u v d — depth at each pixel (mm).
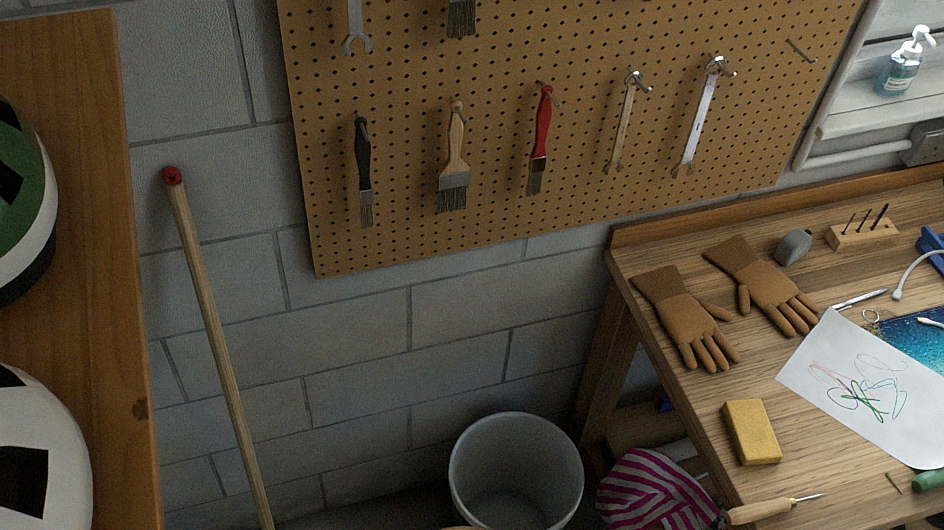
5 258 656
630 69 1310
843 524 1356
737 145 1546
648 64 1324
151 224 1304
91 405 631
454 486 1922
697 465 2145
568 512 1899
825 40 1401
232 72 1139
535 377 2041
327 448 2007
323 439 1969
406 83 1212
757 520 1354
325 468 2081
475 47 1199
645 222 1659
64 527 514
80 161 785
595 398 1997
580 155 1440
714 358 1526
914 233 1752
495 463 2203
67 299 689
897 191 1826
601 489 2119
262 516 1697
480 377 1963
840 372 1533
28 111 823
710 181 1606
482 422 2027
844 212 1781
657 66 1333
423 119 1274
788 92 1474
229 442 1857
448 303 1698
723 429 1453
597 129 1403
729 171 1599
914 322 1609
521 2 1163
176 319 1491
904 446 1446
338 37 1120
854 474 1411
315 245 1418
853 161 1735
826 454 1431
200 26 1073
